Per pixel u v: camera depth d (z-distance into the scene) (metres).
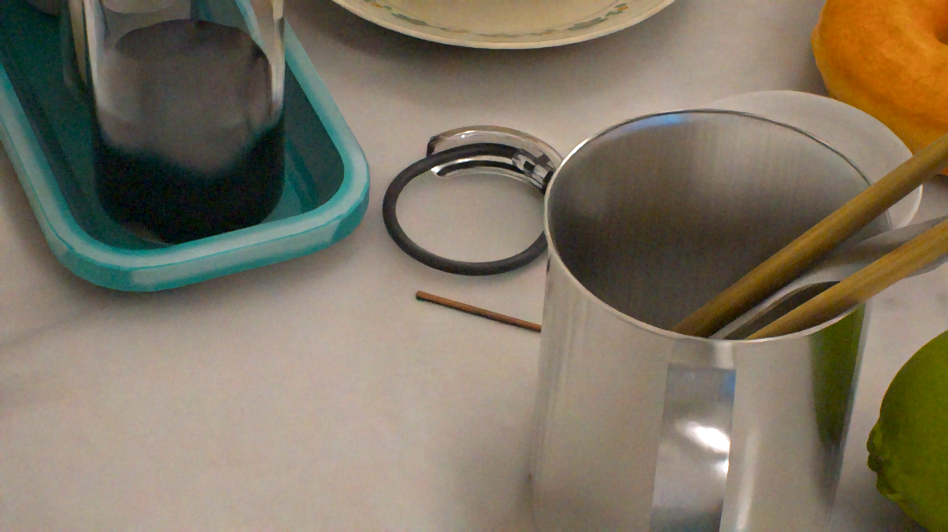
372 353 0.791
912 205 0.814
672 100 0.878
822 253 0.697
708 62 0.893
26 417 0.768
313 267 0.816
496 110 0.871
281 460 0.760
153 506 0.746
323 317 0.801
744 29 0.906
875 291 0.664
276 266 0.816
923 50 0.843
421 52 0.891
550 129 0.866
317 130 0.834
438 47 0.893
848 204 0.688
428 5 0.893
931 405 0.714
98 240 0.817
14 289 0.804
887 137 0.838
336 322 0.800
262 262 0.798
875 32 0.850
